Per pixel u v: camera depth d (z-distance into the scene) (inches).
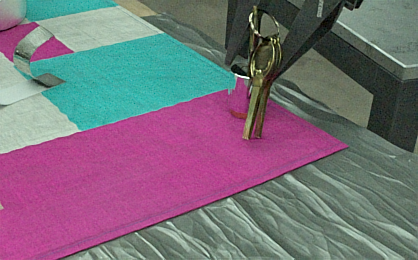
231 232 17.31
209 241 16.96
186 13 117.73
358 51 29.30
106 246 16.54
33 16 28.69
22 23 27.97
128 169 19.33
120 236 16.90
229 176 19.33
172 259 16.30
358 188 19.31
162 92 23.48
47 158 19.56
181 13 117.59
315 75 99.45
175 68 25.18
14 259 15.87
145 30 28.11
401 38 28.91
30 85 23.30
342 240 17.28
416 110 27.92
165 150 20.30
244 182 19.12
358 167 20.24
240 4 21.13
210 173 19.40
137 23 28.71
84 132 20.91
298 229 17.56
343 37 29.97
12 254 16.01
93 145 20.30
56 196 18.04
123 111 22.18
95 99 22.76
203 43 27.48
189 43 27.40
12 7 26.95
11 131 20.71
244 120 22.14
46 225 16.99
